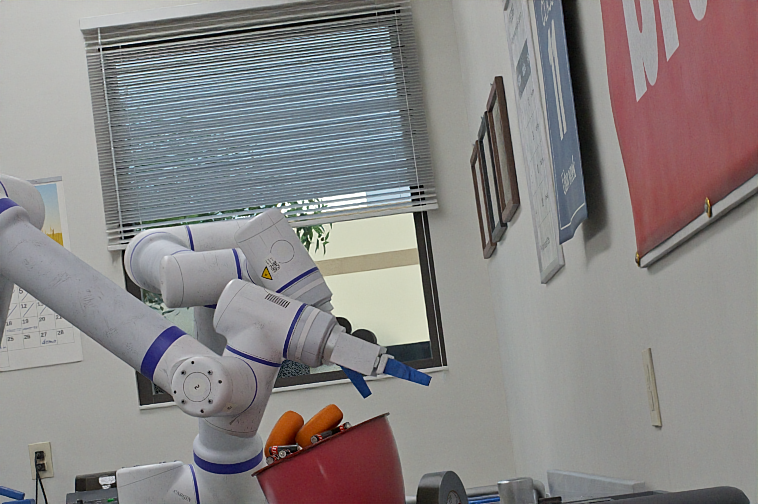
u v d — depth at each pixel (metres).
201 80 6.299
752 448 2.150
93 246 6.284
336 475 3.041
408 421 6.226
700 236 2.304
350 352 3.256
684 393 2.578
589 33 3.061
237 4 6.300
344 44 6.326
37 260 3.245
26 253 3.252
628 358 3.099
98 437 6.223
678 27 2.198
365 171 6.278
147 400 6.269
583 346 3.738
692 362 2.480
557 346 4.263
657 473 2.937
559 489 4.275
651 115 2.471
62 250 3.269
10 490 6.028
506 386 6.124
